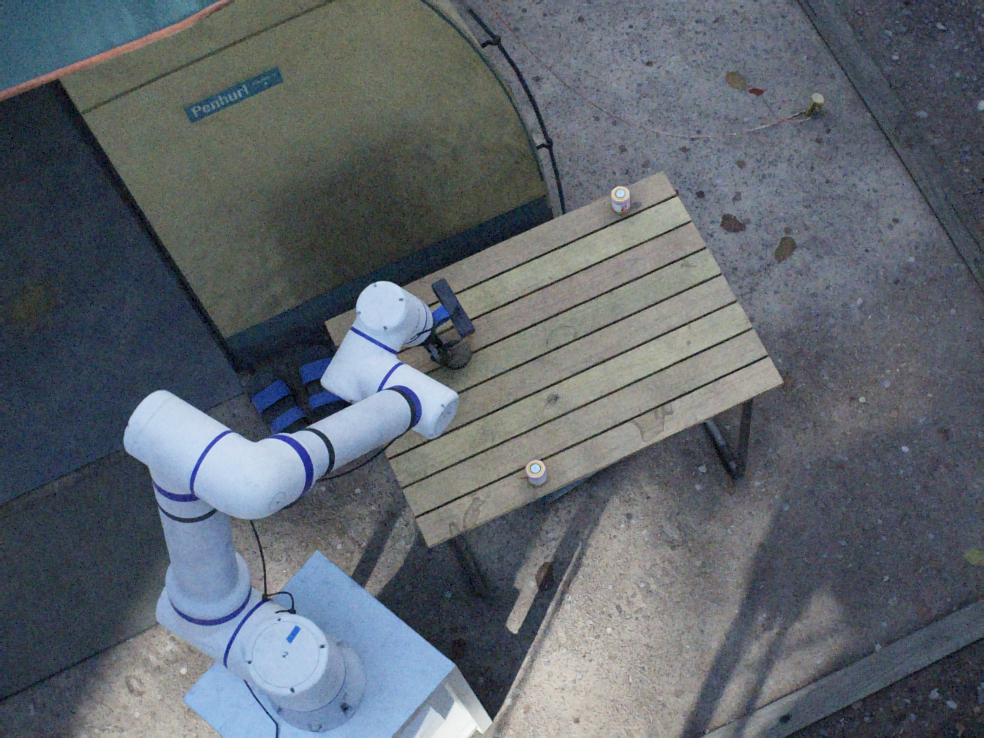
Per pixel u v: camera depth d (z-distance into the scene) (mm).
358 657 3384
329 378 3221
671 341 3602
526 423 3568
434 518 3514
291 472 2726
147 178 3473
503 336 3643
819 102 4478
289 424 4292
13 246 4635
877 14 4644
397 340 3227
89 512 4332
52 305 4557
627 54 4663
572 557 4177
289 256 4027
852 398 4251
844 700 3982
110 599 4244
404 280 4391
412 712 3355
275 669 3122
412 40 3444
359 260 4180
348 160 3753
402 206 4035
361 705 3370
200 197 3634
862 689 3987
